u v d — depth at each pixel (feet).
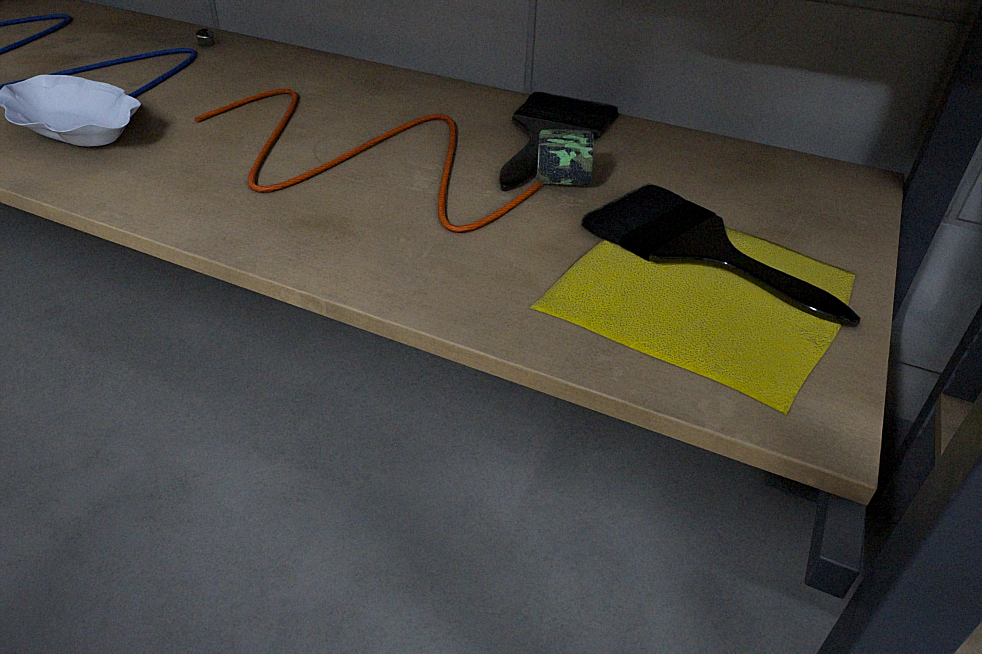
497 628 2.734
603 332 1.768
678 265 2.004
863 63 2.417
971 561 1.063
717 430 1.535
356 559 2.943
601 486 3.267
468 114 2.762
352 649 2.655
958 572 1.085
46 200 2.177
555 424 3.553
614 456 3.406
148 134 2.544
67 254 4.546
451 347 1.735
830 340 1.771
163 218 2.119
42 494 3.141
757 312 1.852
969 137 2.204
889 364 2.988
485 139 2.597
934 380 2.941
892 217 2.254
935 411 2.751
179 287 4.317
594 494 3.232
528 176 2.346
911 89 2.399
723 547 3.040
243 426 3.480
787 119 2.621
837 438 1.527
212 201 2.203
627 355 1.712
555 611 2.795
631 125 2.729
